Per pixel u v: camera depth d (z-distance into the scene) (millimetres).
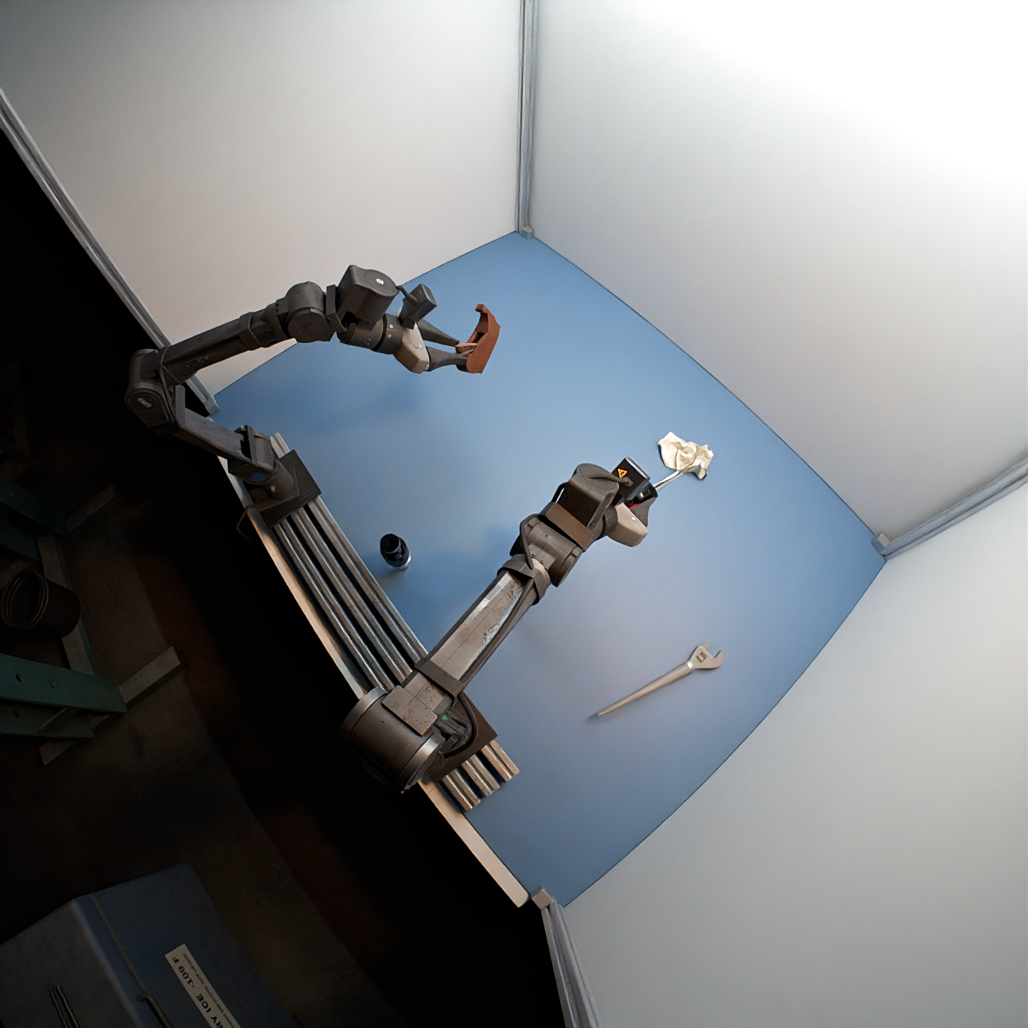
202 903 1178
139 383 591
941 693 440
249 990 1036
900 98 463
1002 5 281
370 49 734
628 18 693
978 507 701
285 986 1168
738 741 825
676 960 397
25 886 1200
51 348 2348
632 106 840
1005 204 435
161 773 1453
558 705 861
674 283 1089
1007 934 165
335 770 1496
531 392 1146
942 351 648
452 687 442
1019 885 184
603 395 1144
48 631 1438
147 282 819
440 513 1018
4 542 1507
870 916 270
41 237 2779
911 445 799
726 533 1000
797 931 318
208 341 607
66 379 2230
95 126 541
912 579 765
